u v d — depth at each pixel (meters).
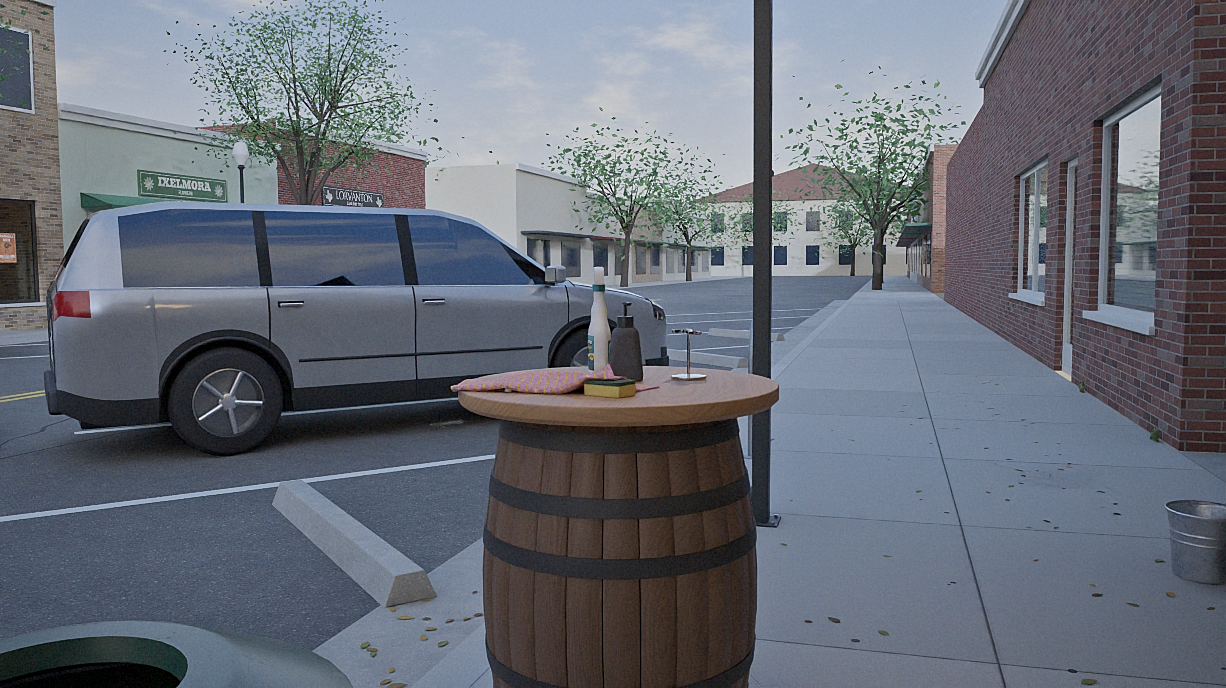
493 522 2.029
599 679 1.866
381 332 6.279
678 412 1.784
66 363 5.373
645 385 2.051
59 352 5.386
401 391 6.402
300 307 5.965
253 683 0.820
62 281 5.383
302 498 4.297
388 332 6.306
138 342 5.473
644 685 1.868
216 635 0.907
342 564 3.626
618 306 7.342
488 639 2.076
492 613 2.024
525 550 1.915
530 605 1.910
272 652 0.917
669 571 1.858
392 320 6.308
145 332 5.485
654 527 1.858
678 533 1.873
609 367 2.149
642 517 1.852
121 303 5.408
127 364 5.453
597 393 1.910
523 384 1.976
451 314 6.541
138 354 5.479
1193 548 3.336
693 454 1.910
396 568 3.287
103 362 5.391
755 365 4.163
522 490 1.935
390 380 6.332
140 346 5.481
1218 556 3.298
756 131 4.076
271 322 5.872
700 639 1.898
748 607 2.019
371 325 6.233
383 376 6.305
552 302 6.998
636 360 2.147
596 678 1.866
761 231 4.106
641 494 1.860
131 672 1.031
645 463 1.868
